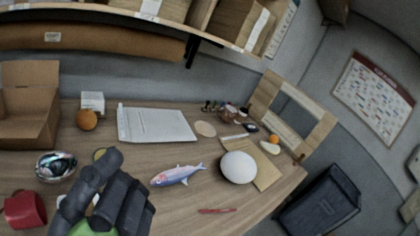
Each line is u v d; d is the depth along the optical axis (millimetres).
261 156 775
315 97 1524
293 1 840
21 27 223
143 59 698
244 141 836
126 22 546
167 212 397
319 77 1465
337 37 1205
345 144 1226
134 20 558
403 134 636
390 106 779
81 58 534
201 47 809
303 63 1470
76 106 570
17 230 124
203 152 671
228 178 552
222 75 1019
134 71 713
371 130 970
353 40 1050
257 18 533
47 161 320
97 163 96
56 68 404
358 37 990
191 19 496
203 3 440
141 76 750
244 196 544
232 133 893
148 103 815
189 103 992
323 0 855
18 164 256
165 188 462
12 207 133
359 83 1073
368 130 1007
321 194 1087
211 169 605
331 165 1298
